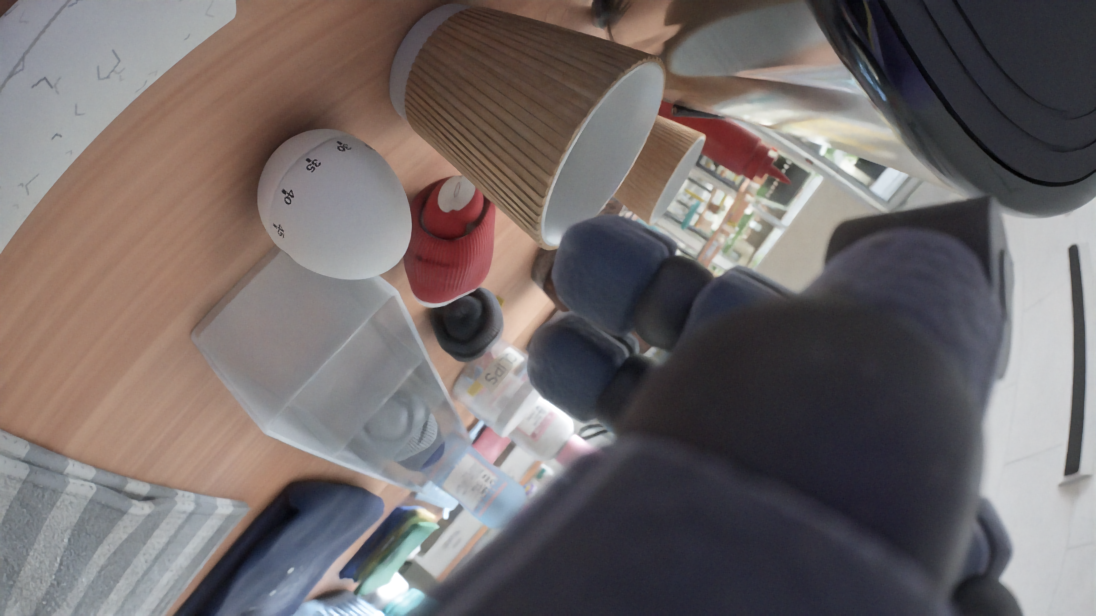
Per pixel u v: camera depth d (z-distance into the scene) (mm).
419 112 221
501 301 571
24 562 124
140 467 206
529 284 658
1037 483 1102
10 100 58
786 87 109
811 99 101
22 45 56
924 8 61
